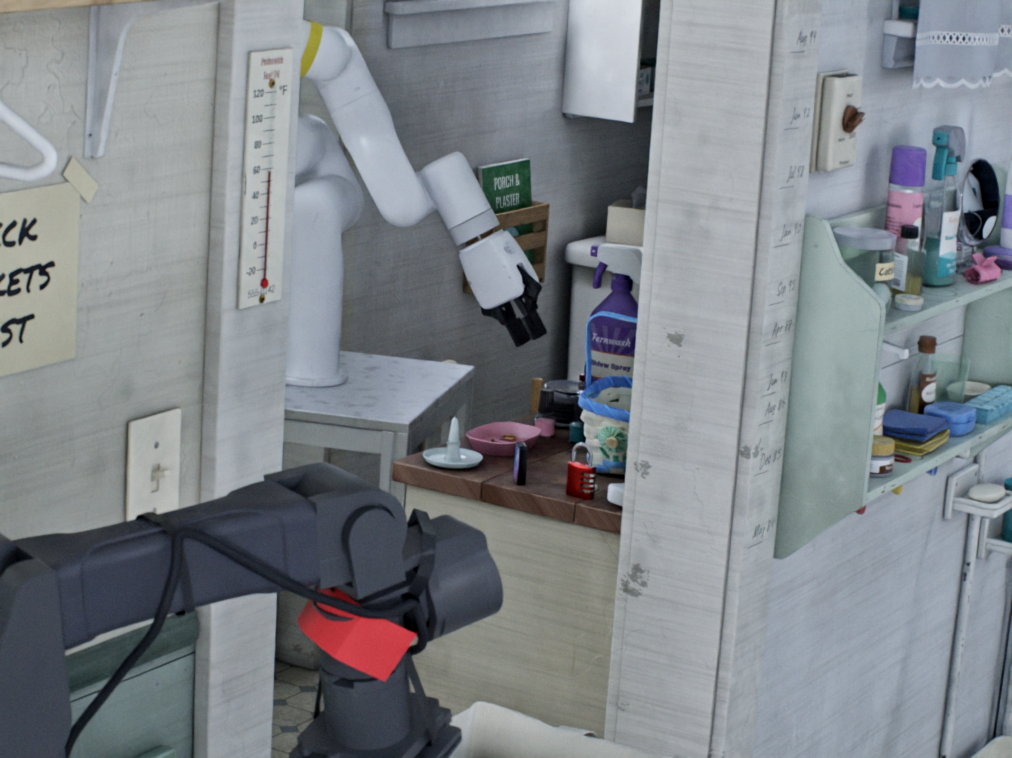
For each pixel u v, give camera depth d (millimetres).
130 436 2159
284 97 2230
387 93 5105
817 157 3265
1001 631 4312
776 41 3109
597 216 5945
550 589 3573
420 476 3646
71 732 1509
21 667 1433
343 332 5070
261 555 1531
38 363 2043
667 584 3318
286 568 1539
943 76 3409
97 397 2120
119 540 1490
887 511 3731
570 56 5676
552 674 3596
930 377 3662
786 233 3197
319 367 3944
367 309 5184
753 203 3159
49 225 2025
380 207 3836
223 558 1519
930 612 3977
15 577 1431
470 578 1627
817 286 3253
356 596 1565
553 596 3572
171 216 2162
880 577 3756
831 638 3632
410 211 3829
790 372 3285
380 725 1621
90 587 1467
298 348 3935
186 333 2210
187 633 2276
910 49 3455
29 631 1431
